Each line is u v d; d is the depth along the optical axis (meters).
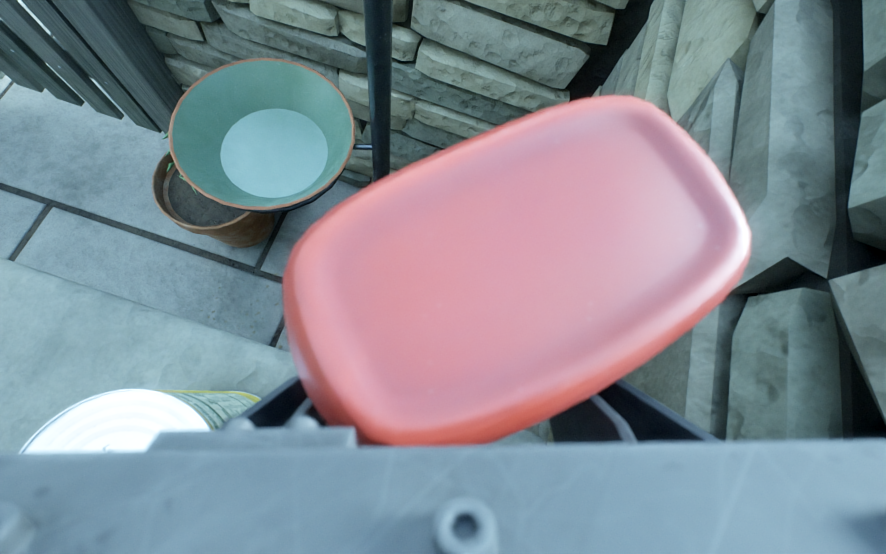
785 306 0.176
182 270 1.033
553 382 0.055
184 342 0.253
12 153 1.070
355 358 0.055
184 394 0.166
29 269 0.260
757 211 0.192
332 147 0.494
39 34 0.816
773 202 0.188
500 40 0.591
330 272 0.059
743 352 0.181
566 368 0.056
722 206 0.063
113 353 0.246
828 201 0.186
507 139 0.065
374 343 0.056
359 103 0.828
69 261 1.006
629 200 0.064
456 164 0.064
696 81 0.310
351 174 1.110
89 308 0.252
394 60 0.699
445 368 0.056
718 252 0.061
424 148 0.903
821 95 0.206
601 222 0.062
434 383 0.055
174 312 1.000
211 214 0.888
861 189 0.150
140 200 1.073
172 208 0.884
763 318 0.181
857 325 0.142
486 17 0.571
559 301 0.059
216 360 0.252
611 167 0.065
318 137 0.507
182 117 0.450
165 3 0.716
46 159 1.076
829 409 0.156
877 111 0.161
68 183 1.064
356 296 0.058
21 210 1.028
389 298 0.058
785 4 0.225
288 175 0.486
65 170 1.073
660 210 0.063
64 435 0.144
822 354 0.163
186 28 0.775
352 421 0.053
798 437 0.152
